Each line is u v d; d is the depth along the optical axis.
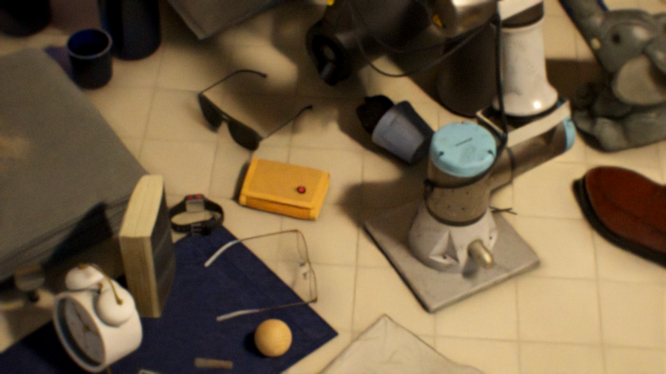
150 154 2.122
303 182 2.052
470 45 2.079
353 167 2.109
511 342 1.888
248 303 1.921
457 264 1.935
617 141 2.106
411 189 2.080
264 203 2.035
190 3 2.262
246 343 1.875
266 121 2.175
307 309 1.916
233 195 2.066
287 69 2.258
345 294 1.941
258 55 2.280
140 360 1.853
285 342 1.839
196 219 2.032
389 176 2.097
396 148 2.084
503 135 1.852
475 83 2.126
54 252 1.938
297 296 1.931
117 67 2.255
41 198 1.939
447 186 1.844
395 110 2.080
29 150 2.006
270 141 2.145
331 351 1.873
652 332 1.903
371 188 2.080
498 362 1.865
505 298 1.940
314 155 2.125
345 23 2.158
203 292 1.934
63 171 1.976
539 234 2.022
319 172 2.064
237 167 2.106
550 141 1.890
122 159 1.996
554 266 1.981
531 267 1.972
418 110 2.197
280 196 2.033
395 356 1.864
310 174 2.062
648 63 2.021
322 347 1.878
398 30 2.207
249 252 1.985
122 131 2.155
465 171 1.819
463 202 1.865
